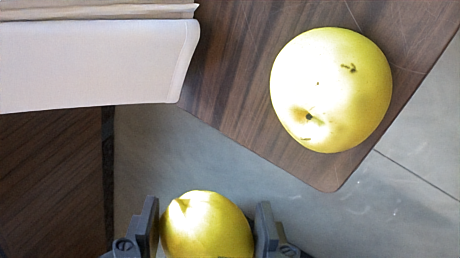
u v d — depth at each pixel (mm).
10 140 1198
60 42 257
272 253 177
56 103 306
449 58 902
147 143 1818
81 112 1540
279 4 281
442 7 221
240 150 1510
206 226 189
